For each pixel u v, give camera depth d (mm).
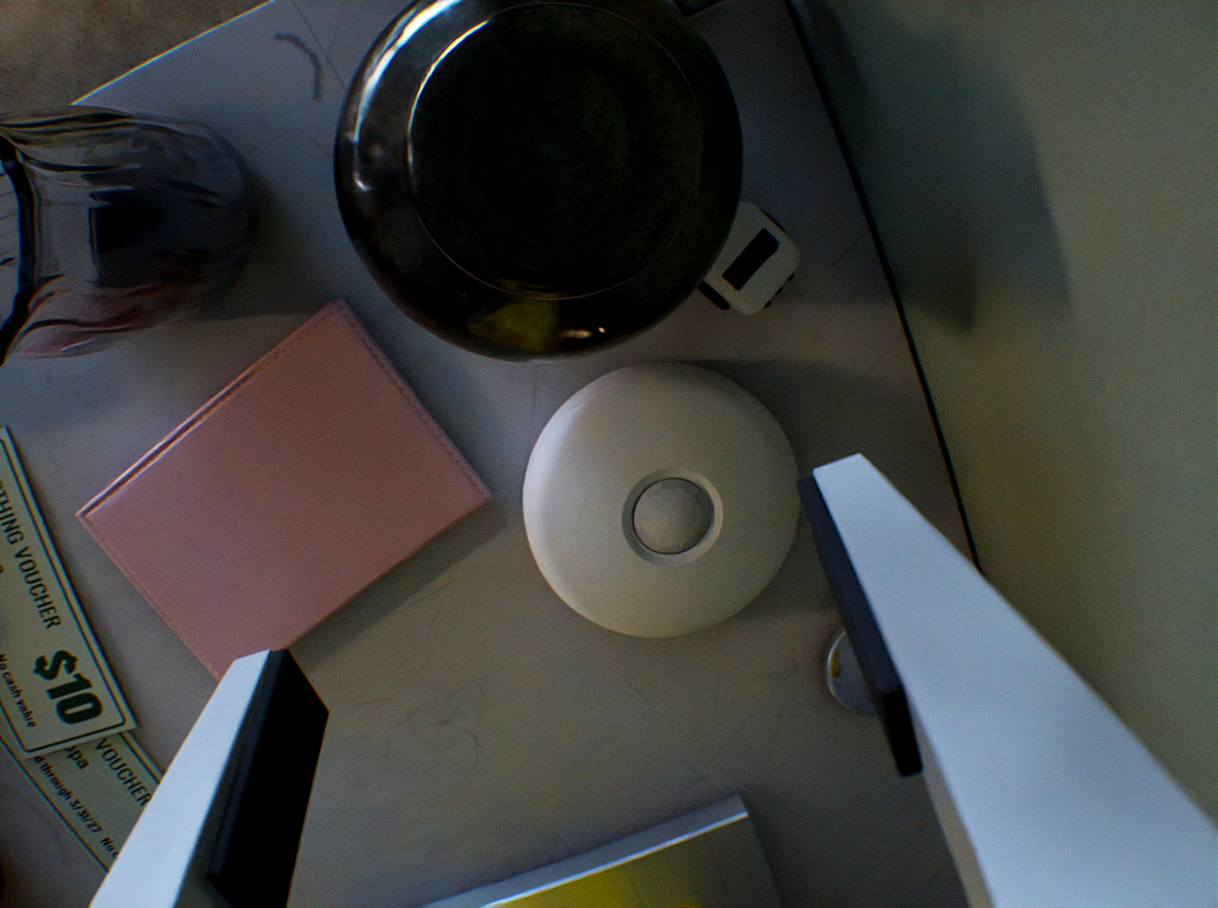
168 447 384
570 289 250
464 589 422
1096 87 220
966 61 275
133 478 385
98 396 382
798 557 438
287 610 405
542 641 432
